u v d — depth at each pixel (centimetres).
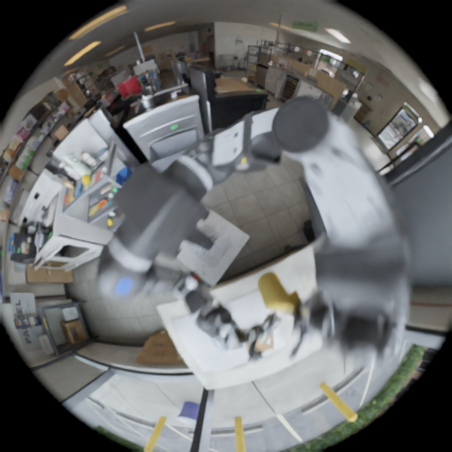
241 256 133.8
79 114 112.9
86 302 105.6
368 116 214.4
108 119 58.6
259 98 89.1
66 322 53.5
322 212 7.6
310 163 7.7
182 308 49.6
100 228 108.5
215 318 27.2
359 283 5.8
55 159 41.9
